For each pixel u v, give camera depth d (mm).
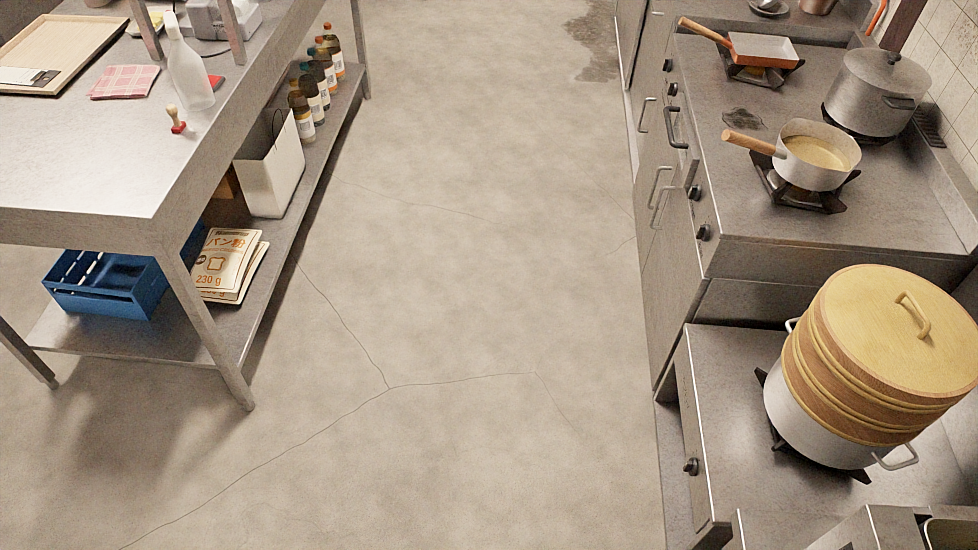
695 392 1390
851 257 1320
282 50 1882
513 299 2197
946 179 1368
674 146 1570
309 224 2421
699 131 1544
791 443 1244
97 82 1526
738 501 1223
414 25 3514
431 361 2017
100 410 1862
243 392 1792
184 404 1886
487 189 2584
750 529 1069
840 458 1186
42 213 1236
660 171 1928
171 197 1287
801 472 1266
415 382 1963
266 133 2219
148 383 1931
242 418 1862
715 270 1391
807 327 1133
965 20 1395
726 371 1428
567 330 2113
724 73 1735
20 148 1360
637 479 1768
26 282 2190
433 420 1877
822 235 1307
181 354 1772
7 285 2178
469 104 2995
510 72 3199
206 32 1670
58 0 3091
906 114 1432
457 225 2437
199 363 1755
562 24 3567
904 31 1638
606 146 2802
